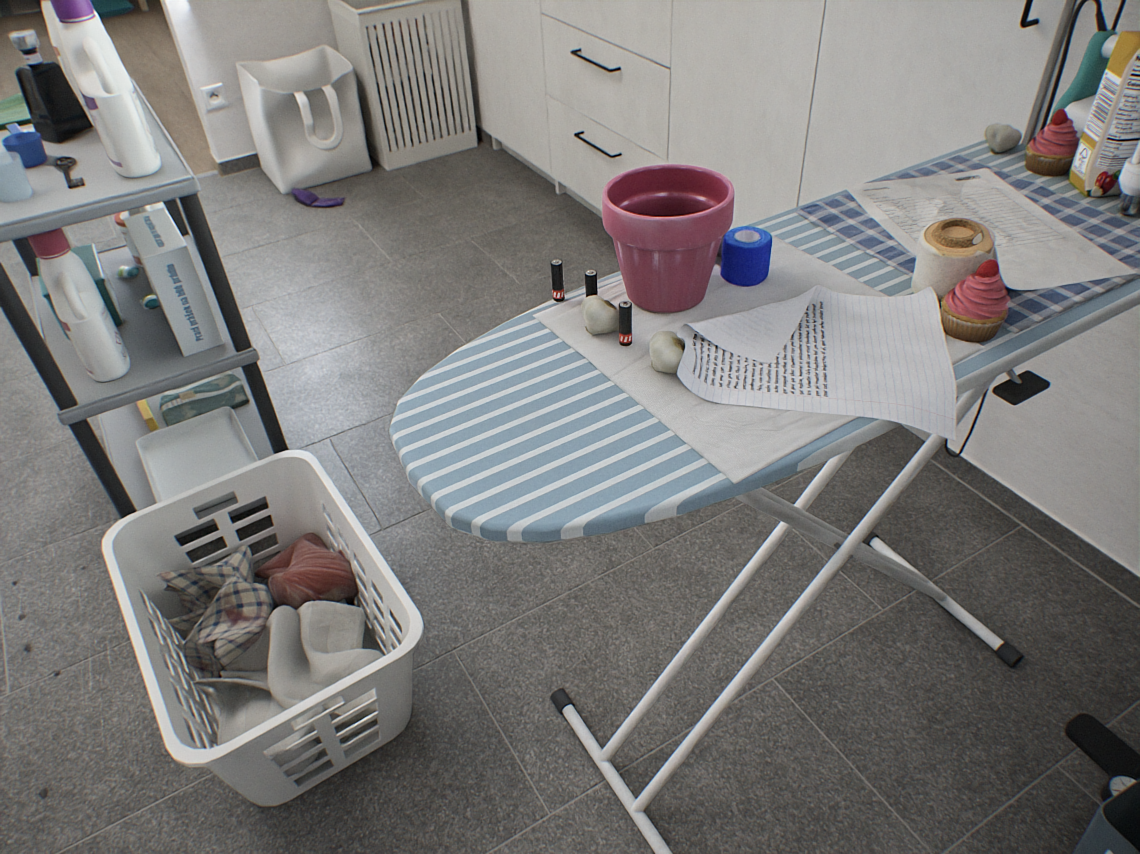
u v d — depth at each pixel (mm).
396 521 1897
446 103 3332
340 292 2665
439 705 1541
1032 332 890
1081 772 1392
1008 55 1443
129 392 1559
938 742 1442
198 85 3174
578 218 2970
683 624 1649
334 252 2867
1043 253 1003
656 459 770
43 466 2099
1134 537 1595
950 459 1910
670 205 972
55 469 2088
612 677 1567
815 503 1877
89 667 1641
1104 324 1492
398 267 2768
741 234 985
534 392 854
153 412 2080
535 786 1417
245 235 2993
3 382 2380
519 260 2765
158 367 1614
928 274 917
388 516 1910
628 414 820
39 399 2311
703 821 1360
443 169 3343
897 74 1646
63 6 1304
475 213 3038
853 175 1835
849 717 1484
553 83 2811
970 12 1473
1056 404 1634
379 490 1975
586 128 2734
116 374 1579
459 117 3392
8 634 1712
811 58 1817
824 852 1315
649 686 1549
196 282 1571
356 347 2429
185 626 1598
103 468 1619
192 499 1611
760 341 897
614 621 1662
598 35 2481
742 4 1934
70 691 1603
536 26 2771
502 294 2610
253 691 1468
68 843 1384
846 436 783
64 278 1475
